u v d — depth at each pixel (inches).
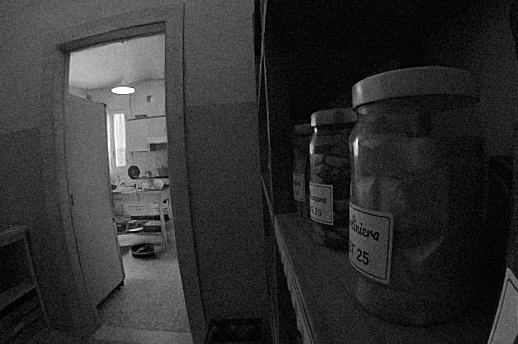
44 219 53.29
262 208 54.50
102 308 70.96
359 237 5.28
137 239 147.51
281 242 11.33
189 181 53.68
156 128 201.67
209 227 54.49
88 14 49.97
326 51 15.90
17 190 52.50
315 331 4.79
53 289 54.69
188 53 51.71
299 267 8.10
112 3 50.03
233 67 52.24
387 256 4.56
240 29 51.64
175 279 95.90
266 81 15.39
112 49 136.75
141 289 86.35
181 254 54.36
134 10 50.43
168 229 137.01
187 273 54.63
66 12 49.60
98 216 76.37
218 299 55.78
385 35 15.23
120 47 136.36
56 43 49.71
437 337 3.87
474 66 11.04
